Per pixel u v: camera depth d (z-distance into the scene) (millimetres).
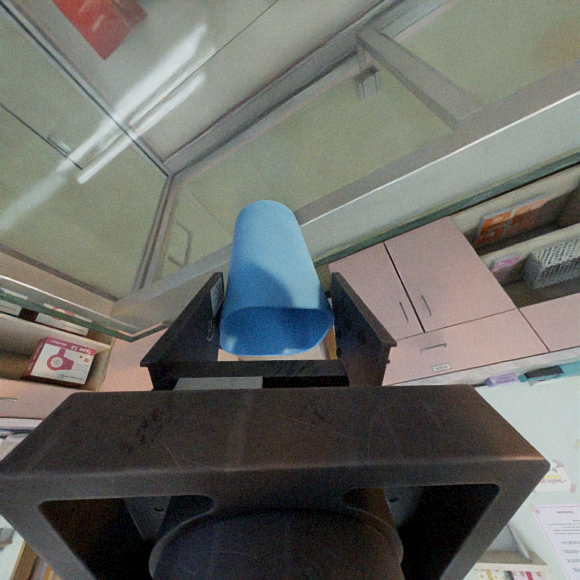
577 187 1180
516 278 1309
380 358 73
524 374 920
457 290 1080
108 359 1463
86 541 52
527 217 1283
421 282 1172
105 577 57
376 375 75
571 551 885
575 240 1052
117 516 62
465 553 56
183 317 83
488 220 1272
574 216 1247
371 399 53
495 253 1112
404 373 1029
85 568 52
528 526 956
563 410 1051
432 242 1239
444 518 60
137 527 71
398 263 1274
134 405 50
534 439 1052
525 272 1217
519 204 1225
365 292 1287
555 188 1179
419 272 1199
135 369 1580
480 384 1081
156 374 62
